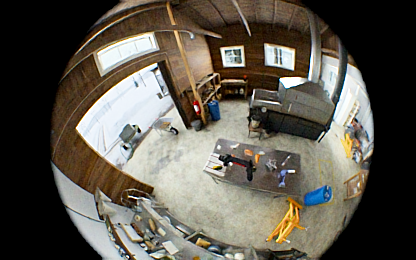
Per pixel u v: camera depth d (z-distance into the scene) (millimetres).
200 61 2771
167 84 2099
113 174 1034
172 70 1908
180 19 1161
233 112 3481
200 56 2676
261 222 1142
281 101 1860
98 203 428
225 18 1420
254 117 2321
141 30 431
